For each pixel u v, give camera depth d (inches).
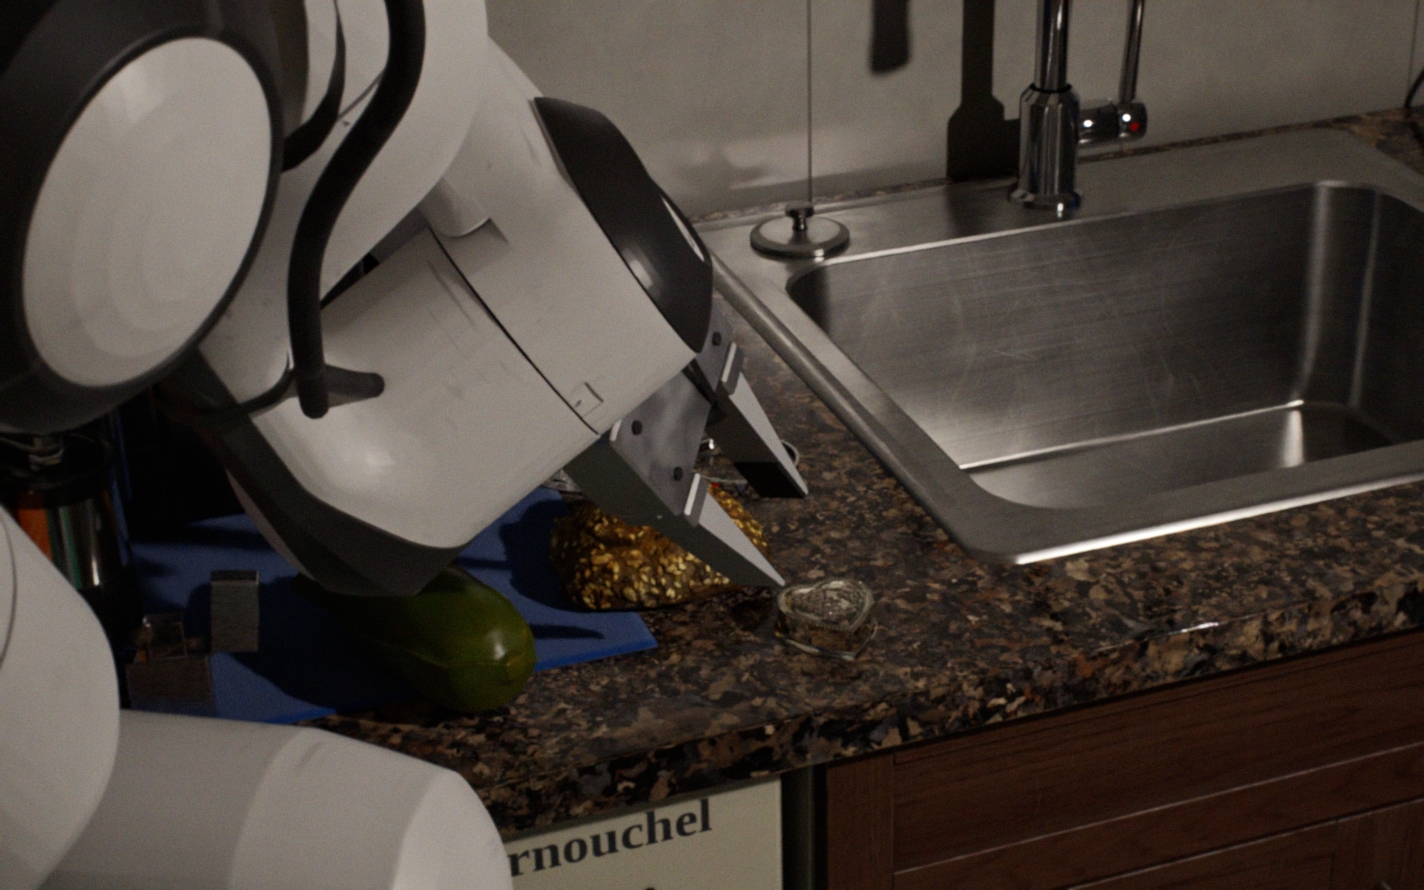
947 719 45.26
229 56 17.35
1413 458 52.44
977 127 68.62
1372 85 72.84
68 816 22.99
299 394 26.89
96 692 23.24
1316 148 70.10
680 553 47.02
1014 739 48.58
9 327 16.37
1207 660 46.95
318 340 25.72
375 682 45.06
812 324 59.52
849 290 63.68
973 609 47.26
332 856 25.99
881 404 55.38
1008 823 49.49
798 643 46.11
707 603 47.67
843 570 48.74
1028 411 67.00
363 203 24.58
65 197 16.20
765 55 65.34
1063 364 66.85
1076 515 50.43
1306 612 47.34
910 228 65.11
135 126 16.45
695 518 40.37
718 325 41.03
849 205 66.60
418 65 21.64
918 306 64.58
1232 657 47.15
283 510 30.59
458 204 31.85
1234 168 68.75
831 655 45.78
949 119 68.18
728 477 52.48
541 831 45.10
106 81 16.22
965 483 51.81
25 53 15.86
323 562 31.81
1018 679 45.46
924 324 64.84
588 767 42.81
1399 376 67.64
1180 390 68.55
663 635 46.61
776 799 46.78
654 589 46.76
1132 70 66.01
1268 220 67.53
